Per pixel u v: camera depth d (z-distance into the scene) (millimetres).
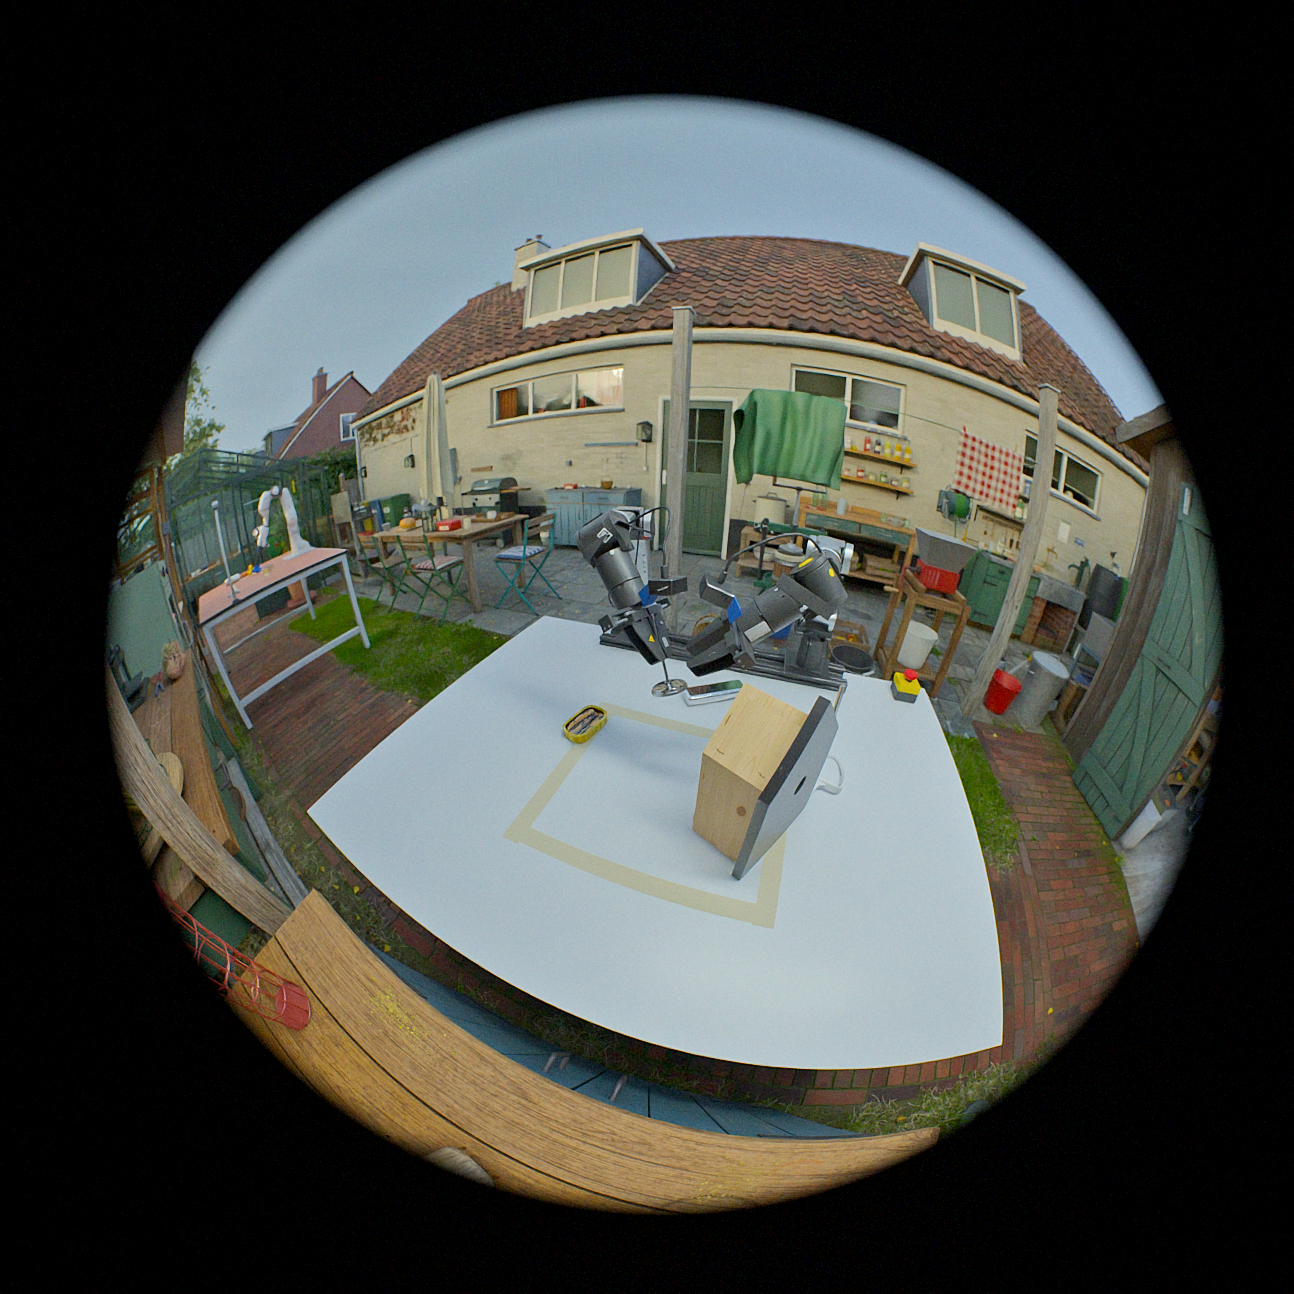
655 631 566
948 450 3001
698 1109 294
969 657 2687
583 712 810
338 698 1851
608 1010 313
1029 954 588
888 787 644
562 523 4675
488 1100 143
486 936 380
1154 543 698
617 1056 597
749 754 454
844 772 668
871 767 697
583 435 4453
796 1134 166
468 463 5228
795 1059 241
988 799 1334
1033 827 1114
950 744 1716
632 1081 436
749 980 352
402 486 5969
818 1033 269
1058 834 1018
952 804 582
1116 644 1136
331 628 2665
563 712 836
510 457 4946
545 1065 275
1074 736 1473
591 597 3387
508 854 509
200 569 2660
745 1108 351
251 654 2202
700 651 579
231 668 1947
